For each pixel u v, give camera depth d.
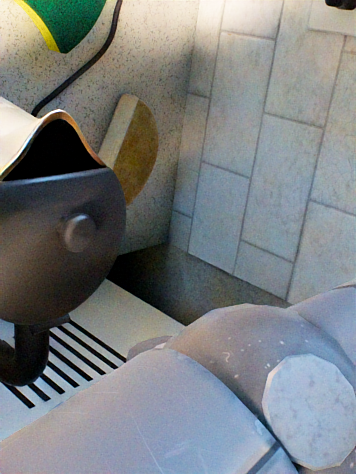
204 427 0.061
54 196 0.351
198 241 0.765
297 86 0.624
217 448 0.060
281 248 0.677
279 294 0.691
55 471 0.056
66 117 0.349
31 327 0.384
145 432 0.060
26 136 0.340
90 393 0.069
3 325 0.624
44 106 0.587
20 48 0.547
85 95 0.619
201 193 0.746
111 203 0.388
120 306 0.693
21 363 0.408
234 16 0.663
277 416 0.065
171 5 0.664
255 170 0.682
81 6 0.547
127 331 0.644
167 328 0.661
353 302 0.081
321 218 0.634
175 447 0.059
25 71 0.559
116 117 0.650
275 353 0.069
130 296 0.719
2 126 0.361
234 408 0.064
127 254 0.831
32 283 0.360
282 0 0.618
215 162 0.721
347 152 0.599
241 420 0.063
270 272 0.694
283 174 0.656
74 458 0.057
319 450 0.066
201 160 0.736
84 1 0.548
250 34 0.653
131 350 0.135
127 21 0.626
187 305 0.817
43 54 0.567
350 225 0.612
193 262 0.794
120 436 0.060
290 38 0.620
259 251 0.700
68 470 0.056
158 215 0.773
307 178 0.636
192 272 0.799
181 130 0.748
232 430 0.062
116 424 0.061
